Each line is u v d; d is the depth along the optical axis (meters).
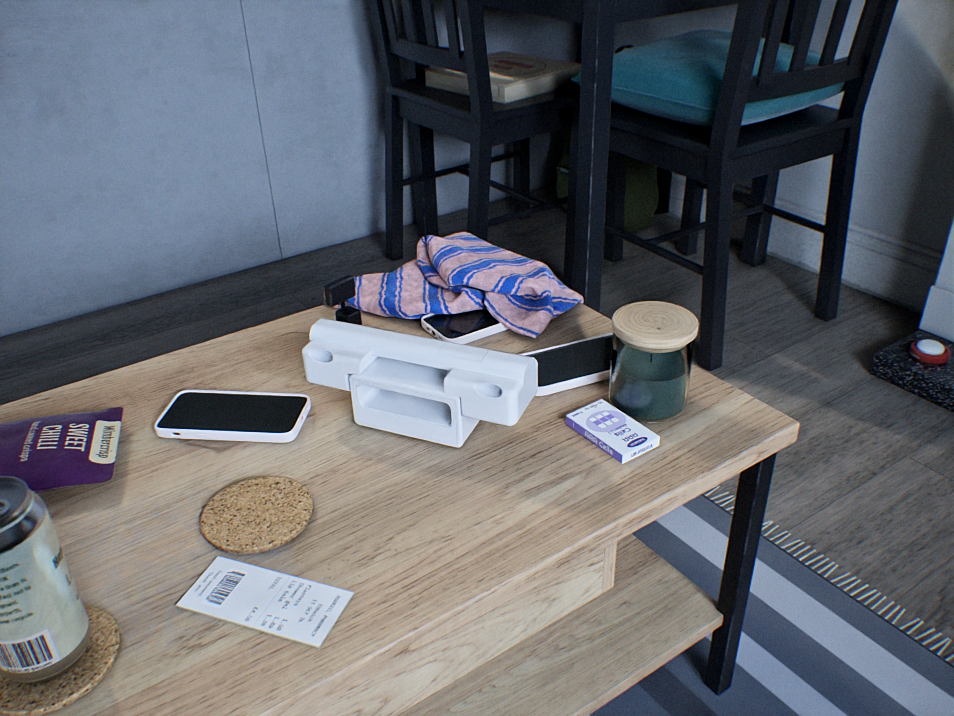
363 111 2.266
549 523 0.750
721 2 1.738
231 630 0.657
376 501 0.782
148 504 0.788
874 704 1.064
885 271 1.980
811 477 1.456
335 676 0.618
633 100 1.720
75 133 1.886
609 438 0.835
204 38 1.958
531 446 0.848
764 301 2.017
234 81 2.038
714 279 1.663
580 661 0.965
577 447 0.844
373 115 2.288
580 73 1.805
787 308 1.984
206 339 1.937
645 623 1.010
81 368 1.842
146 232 2.068
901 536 1.327
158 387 0.963
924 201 1.870
